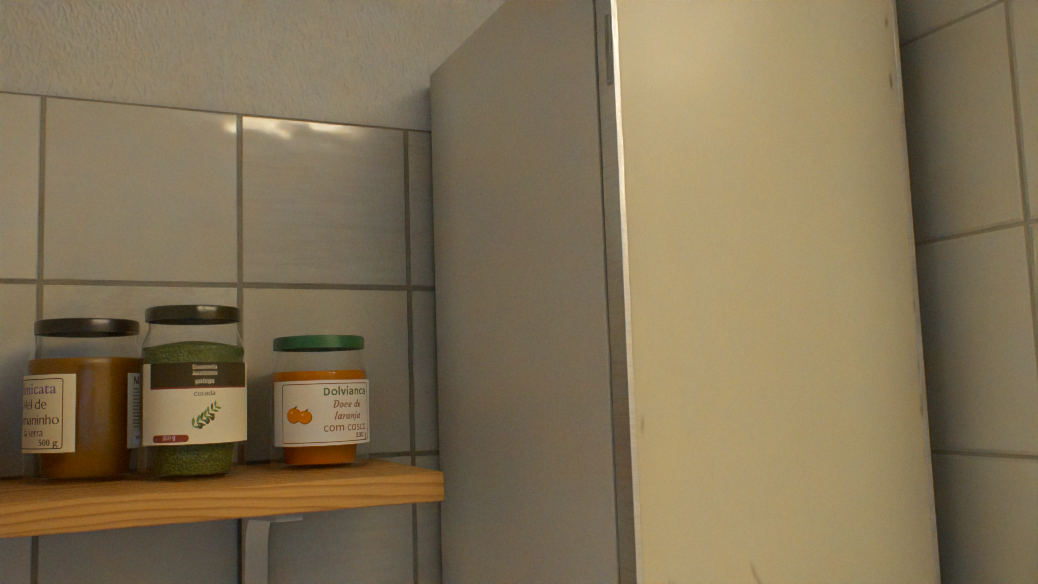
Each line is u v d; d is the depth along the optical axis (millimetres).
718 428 556
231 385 636
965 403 628
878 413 612
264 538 733
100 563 707
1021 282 591
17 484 638
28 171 714
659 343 545
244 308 772
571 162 596
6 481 667
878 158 637
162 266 748
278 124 801
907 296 634
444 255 813
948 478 640
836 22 633
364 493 602
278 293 785
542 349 632
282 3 821
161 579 724
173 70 775
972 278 624
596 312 564
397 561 805
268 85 808
